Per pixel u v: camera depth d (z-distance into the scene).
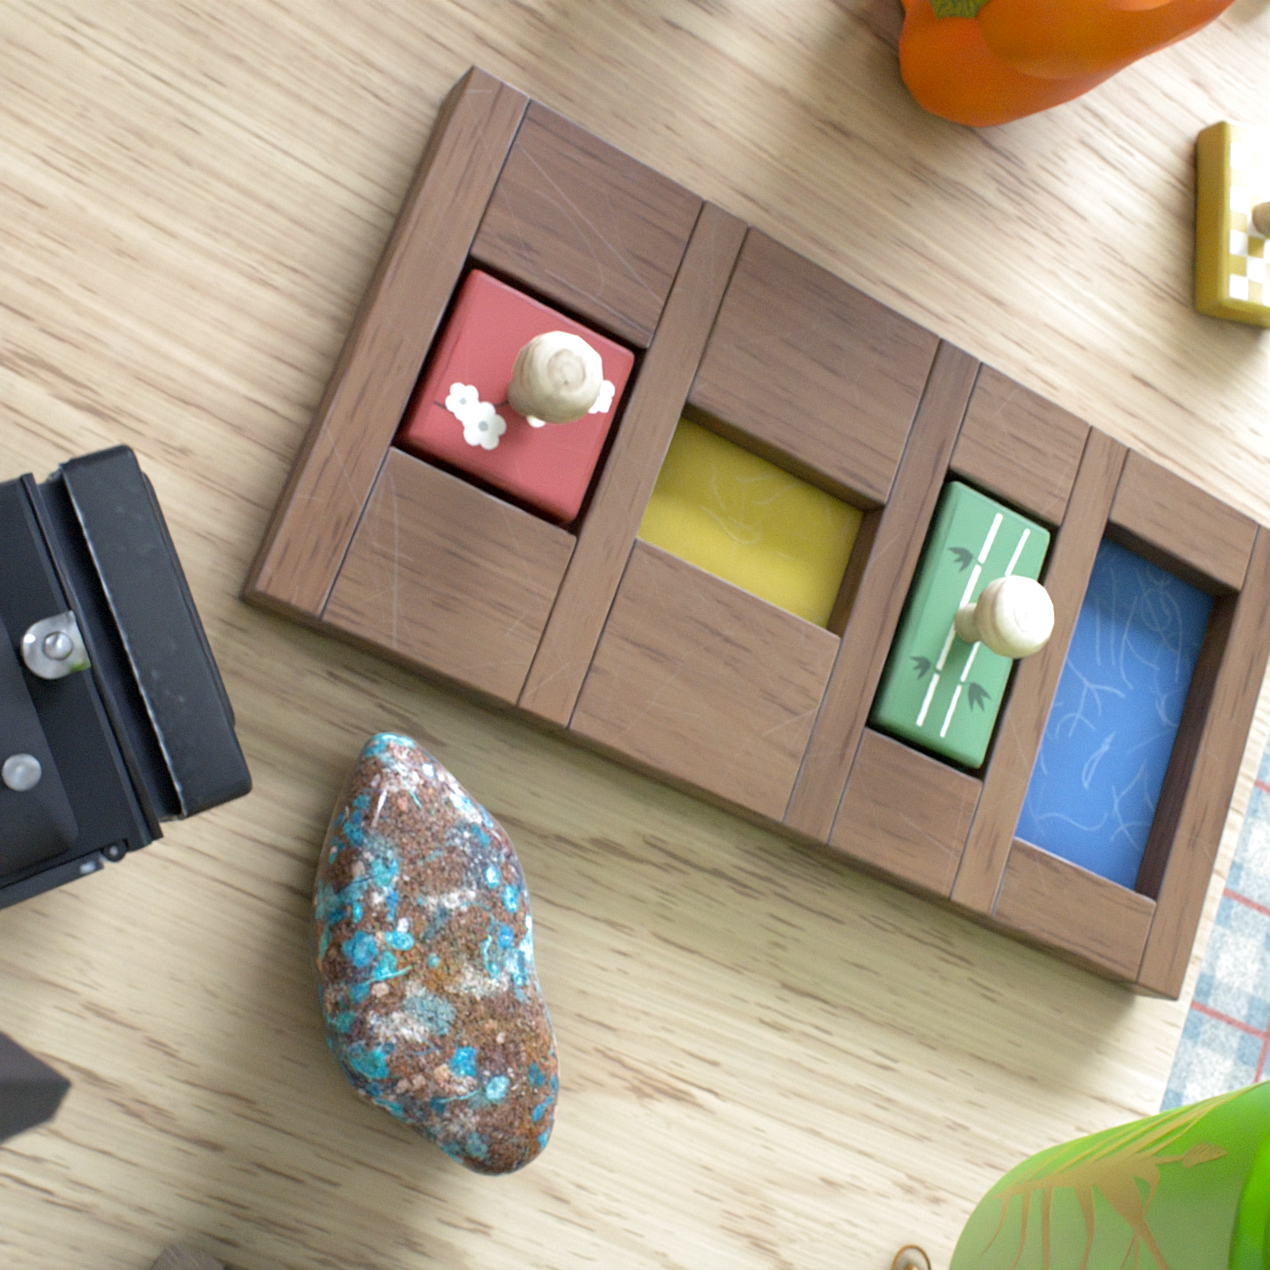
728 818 0.424
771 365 0.422
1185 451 0.492
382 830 0.363
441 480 0.385
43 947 0.357
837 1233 0.426
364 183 0.400
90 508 0.291
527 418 0.393
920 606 0.432
